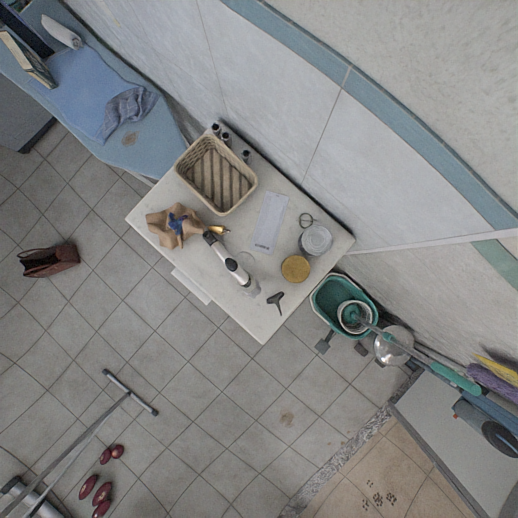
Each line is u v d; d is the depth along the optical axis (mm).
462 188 382
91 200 2016
